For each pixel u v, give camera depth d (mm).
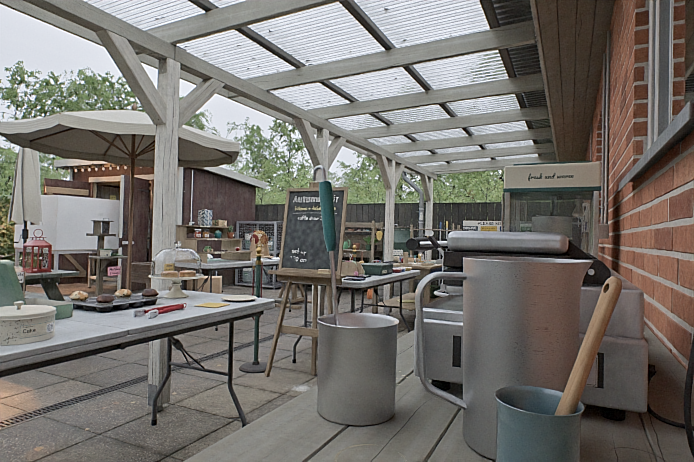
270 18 2498
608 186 2674
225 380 3389
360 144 5304
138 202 8027
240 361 3899
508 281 469
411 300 5873
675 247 962
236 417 2724
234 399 2333
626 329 582
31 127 4141
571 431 337
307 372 3636
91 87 27152
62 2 2190
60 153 5581
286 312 6380
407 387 707
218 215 9003
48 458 2179
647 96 1651
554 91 3767
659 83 1553
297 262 3533
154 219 2788
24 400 2906
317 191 3562
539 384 461
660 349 999
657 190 1172
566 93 3873
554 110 4305
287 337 4843
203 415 2734
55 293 3706
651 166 1321
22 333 1380
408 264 5306
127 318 1827
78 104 25275
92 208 7415
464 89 3946
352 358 557
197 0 2545
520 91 3755
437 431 549
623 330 583
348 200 12299
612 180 2455
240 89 3373
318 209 3531
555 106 4185
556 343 463
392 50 3198
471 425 502
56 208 6917
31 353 1334
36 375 3399
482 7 2650
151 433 2474
